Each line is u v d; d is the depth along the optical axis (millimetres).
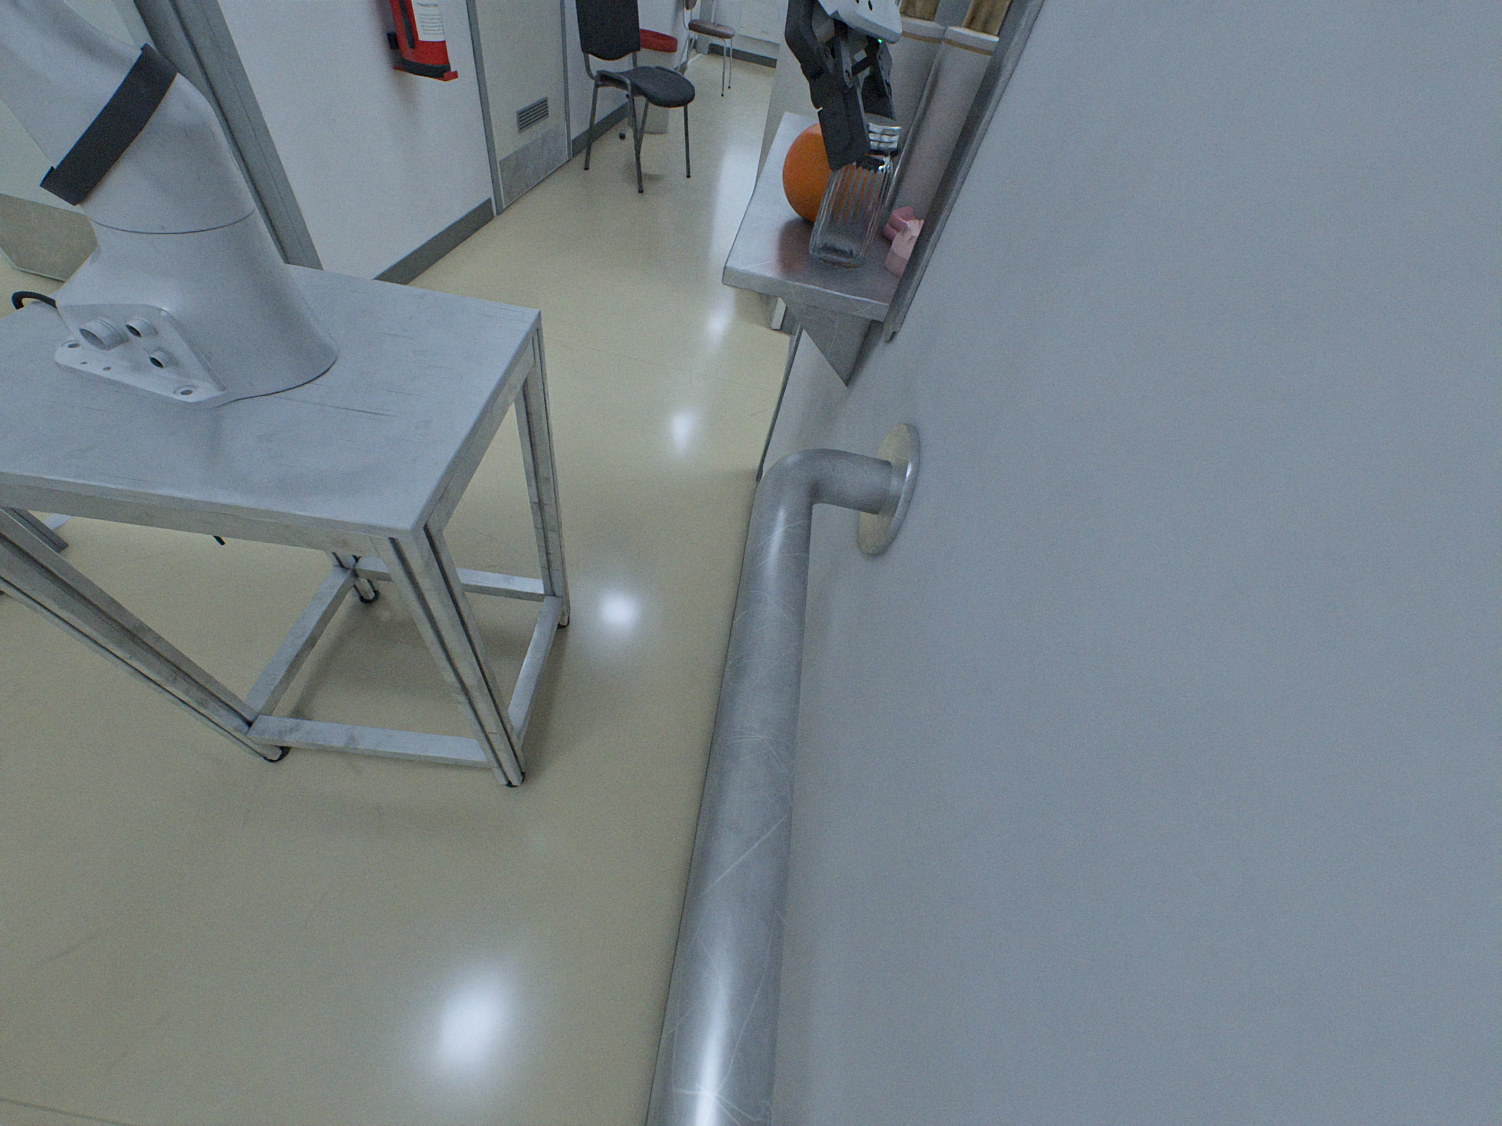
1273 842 86
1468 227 80
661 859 977
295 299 517
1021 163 245
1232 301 117
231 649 1093
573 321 2111
